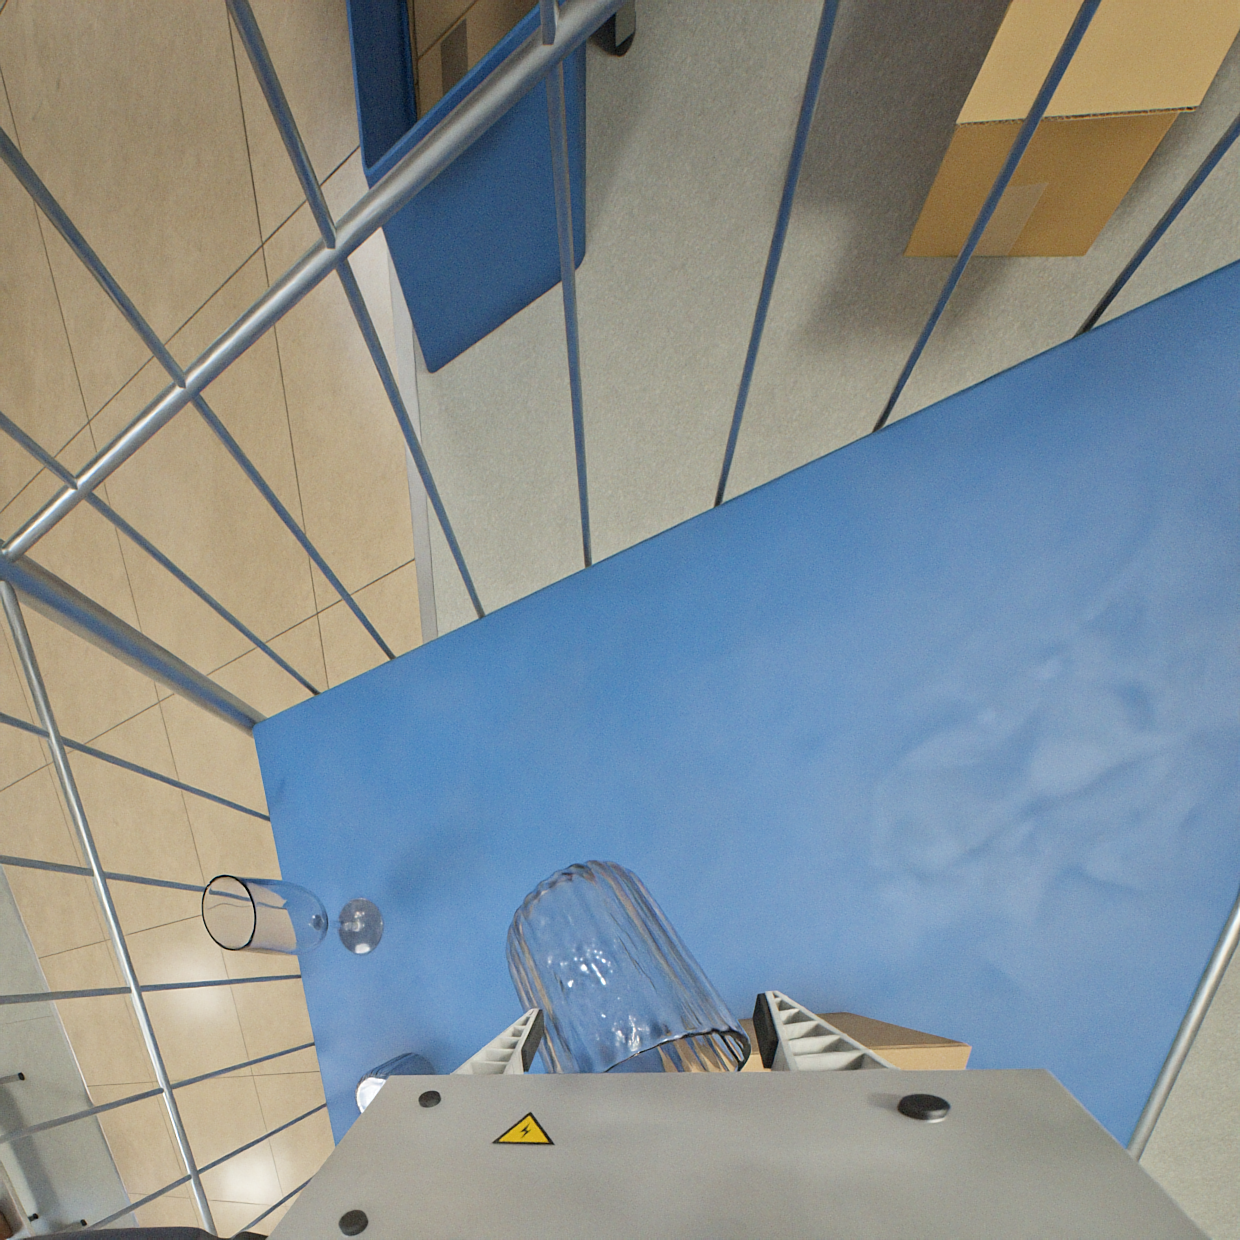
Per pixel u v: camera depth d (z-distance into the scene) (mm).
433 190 742
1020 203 652
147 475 1241
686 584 340
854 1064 116
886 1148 76
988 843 330
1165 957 318
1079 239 664
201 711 1415
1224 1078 906
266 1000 1712
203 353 218
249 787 1444
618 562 349
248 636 383
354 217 184
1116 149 595
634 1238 76
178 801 1555
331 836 507
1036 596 287
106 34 974
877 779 339
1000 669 301
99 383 1207
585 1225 80
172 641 1373
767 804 366
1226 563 260
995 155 625
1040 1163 68
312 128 913
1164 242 652
